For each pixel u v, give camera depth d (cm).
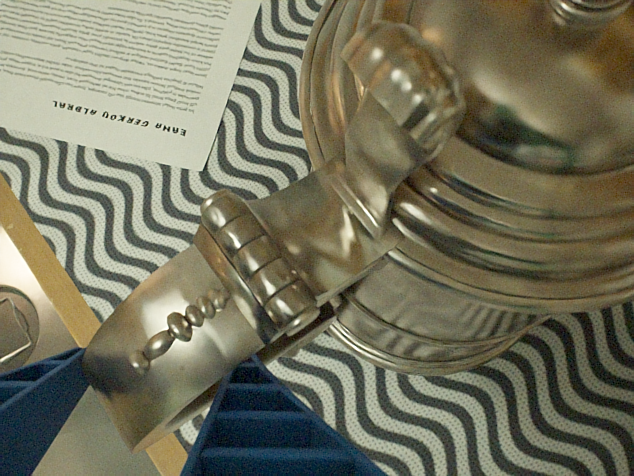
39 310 79.3
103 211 27.2
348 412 23.8
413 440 23.3
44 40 30.2
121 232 26.8
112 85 29.1
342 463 7.6
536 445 22.9
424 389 23.8
